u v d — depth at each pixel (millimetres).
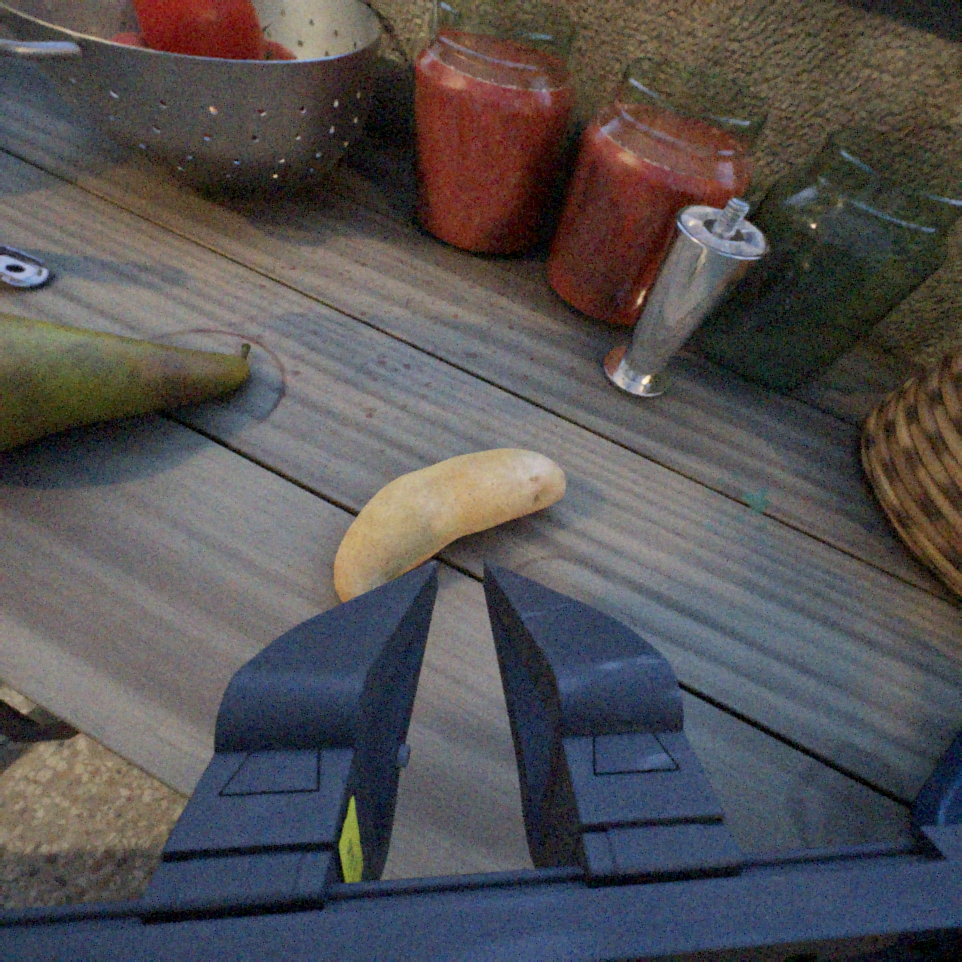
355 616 90
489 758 155
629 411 260
